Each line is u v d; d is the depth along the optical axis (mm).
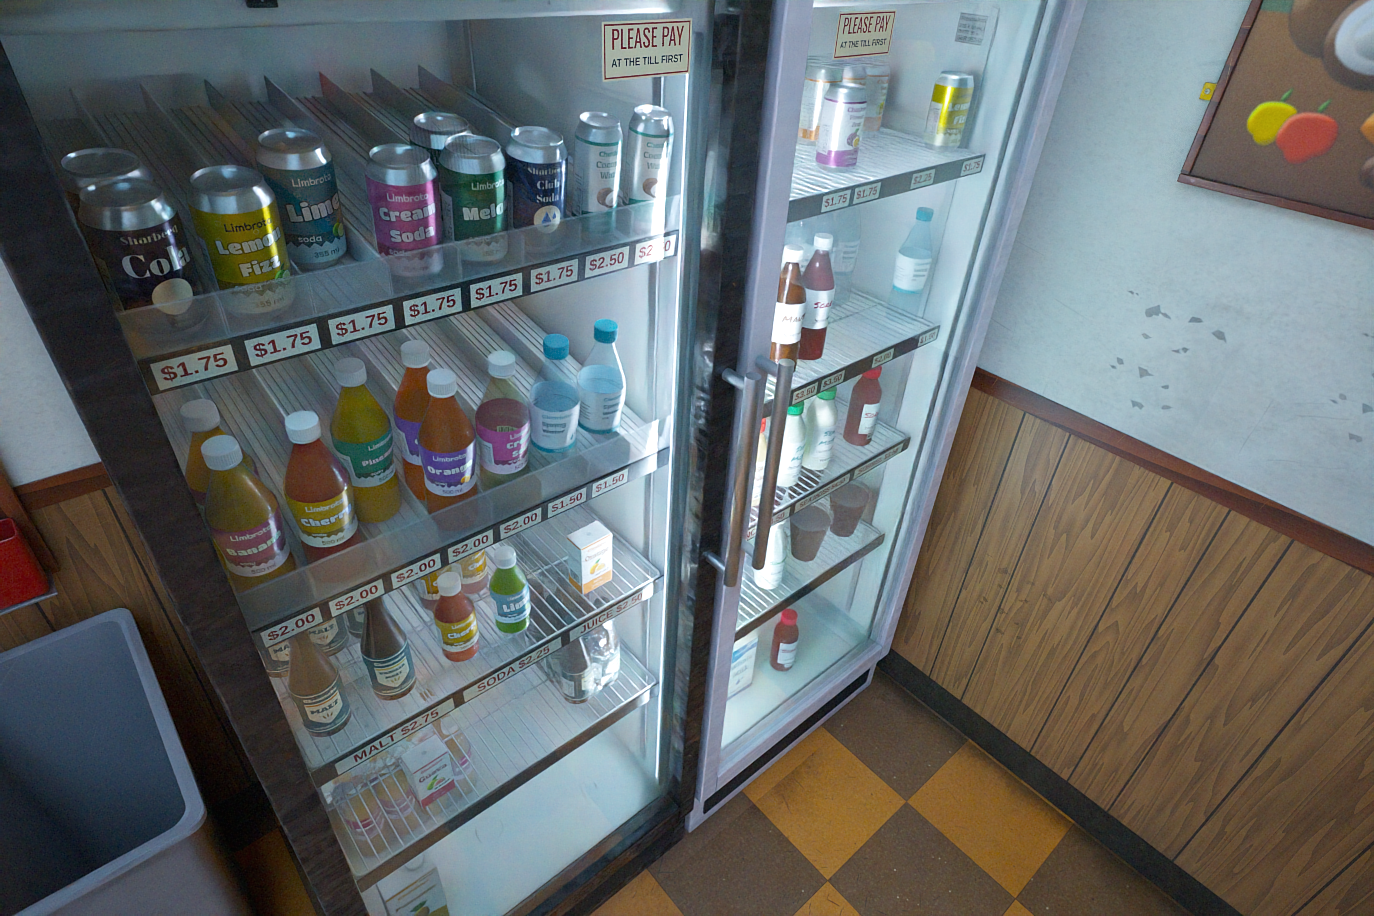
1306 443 1260
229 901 1193
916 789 1968
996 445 1707
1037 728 1907
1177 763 1647
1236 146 1180
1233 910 1669
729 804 1909
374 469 912
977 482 1781
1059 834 1890
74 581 1308
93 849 1492
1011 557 1784
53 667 1297
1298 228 1168
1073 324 1481
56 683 1312
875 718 2136
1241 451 1337
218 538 769
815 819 1889
